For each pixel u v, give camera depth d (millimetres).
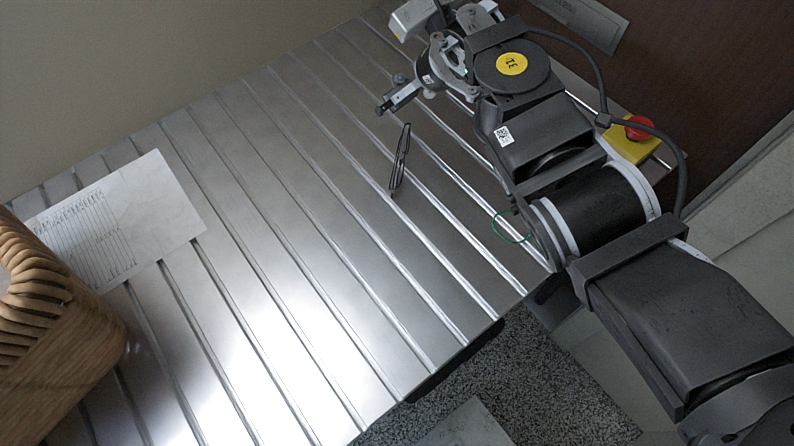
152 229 651
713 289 216
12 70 565
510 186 338
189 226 651
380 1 889
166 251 632
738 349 196
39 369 401
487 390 1283
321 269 609
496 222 635
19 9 525
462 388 1289
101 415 526
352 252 620
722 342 201
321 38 846
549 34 353
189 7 656
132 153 725
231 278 608
